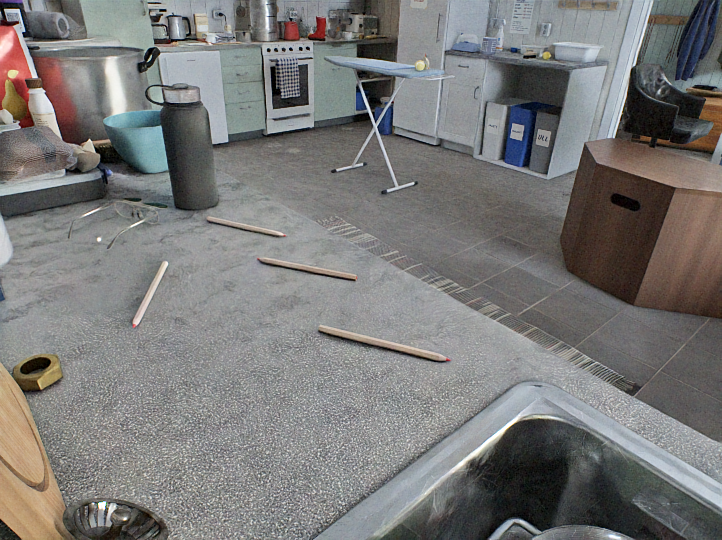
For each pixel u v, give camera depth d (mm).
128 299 705
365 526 410
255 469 459
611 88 4063
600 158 2511
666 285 2354
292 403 535
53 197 976
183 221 948
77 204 1008
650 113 2946
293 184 3869
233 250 847
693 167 2415
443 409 533
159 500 429
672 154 2615
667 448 494
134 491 436
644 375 1988
